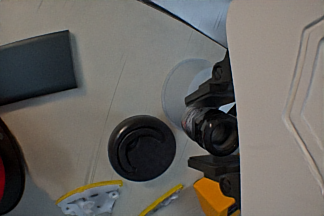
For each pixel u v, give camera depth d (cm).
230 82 8.0
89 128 20.8
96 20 18.6
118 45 20.3
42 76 16.6
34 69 16.1
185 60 23.6
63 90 18.1
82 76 19.4
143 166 22.1
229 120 10.1
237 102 5.1
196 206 30.3
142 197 25.5
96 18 18.6
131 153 21.2
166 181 26.5
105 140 21.8
